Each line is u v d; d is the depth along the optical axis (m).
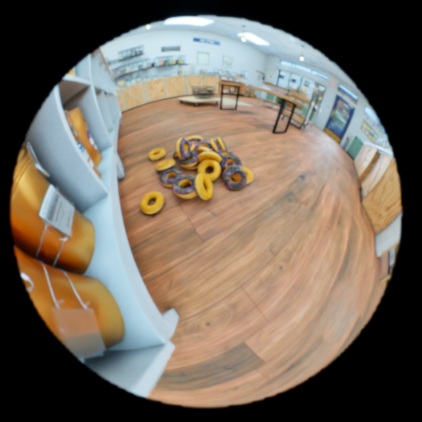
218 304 0.294
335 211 0.475
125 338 0.092
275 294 0.298
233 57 1.703
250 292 0.310
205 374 0.126
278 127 1.102
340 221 0.437
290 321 0.231
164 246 0.385
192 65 1.808
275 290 0.306
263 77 2.752
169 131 0.845
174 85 2.035
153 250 0.376
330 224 0.429
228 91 3.091
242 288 0.319
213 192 0.504
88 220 0.191
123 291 0.144
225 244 0.394
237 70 2.345
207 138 0.760
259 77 2.747
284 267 0.345
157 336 0.109
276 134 0.936
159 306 0.281
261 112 1.508
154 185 0.522
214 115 1.111
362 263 0.254
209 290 0.317
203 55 1.489
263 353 0.170
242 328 0.245
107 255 0.173
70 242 0.111
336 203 0.510
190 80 2.073
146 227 0.417
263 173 0.582
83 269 0.139
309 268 0.331
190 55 1.393
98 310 0.079
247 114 1.266
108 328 0.072
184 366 0.150
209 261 0.365
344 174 0.780
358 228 0.401
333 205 0.499
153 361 0.050
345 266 0.293
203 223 0.432
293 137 0.987
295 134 1.078
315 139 1.224
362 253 0.292
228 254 0.377
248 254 0.376
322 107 1.793
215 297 0.306
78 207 0.197
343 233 0.395
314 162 0.741
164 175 0.510
